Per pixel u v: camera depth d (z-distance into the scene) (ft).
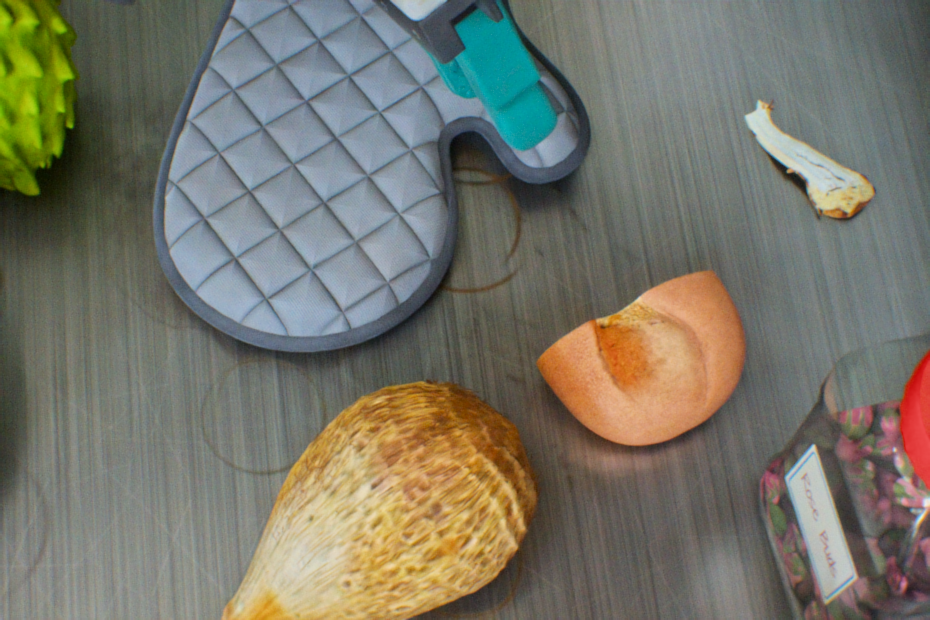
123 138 2.610
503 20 1.882
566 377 2.391
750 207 2.626
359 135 2.534
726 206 2.624
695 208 2.619
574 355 2.386
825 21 2.774
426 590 2.147
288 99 2.551
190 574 2.341
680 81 2.711
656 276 2.568
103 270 2.519
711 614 2.362
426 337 2.505
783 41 2.753
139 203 2.567
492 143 2.586
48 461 2.395
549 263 2.566
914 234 2.624
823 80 2.728
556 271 2.562
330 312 2.424
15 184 2.445
